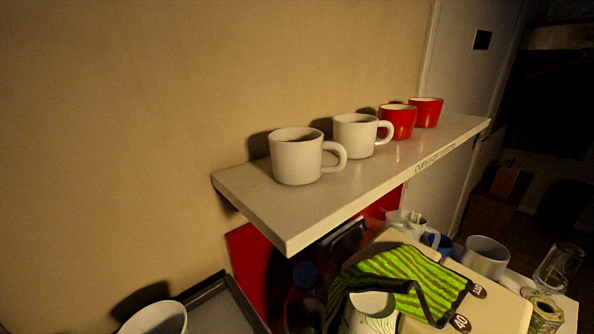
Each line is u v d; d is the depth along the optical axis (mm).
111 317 320
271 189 296
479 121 574
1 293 239
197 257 380
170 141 299
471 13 798
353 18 441
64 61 217
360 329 250
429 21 622
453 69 849
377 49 517
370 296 265
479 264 619
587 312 1401
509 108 1765
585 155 1887
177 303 279
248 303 344
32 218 237
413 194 993
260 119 376
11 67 199
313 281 371
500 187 1745
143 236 314
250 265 450
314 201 267
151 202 307
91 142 248
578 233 2017
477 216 1873
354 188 292
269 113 384
